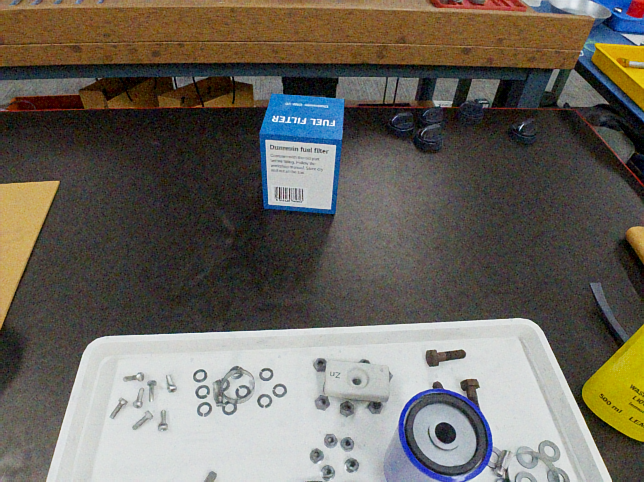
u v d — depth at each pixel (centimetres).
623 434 42.4
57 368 44.6
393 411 42.9
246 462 39.0
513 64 84.6
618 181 71.4
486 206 65.3
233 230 59.4
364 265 56.3
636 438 41.3
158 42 76.5
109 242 56.9
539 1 115.4
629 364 38.0
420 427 32.6
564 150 76.8
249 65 83.9
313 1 93.9
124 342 43.8
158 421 41.1
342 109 58.6
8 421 40.6
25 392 42.6
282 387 44.1
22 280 52.0
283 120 56.1
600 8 107.6
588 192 68.9
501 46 81.8
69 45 75.2
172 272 54.0
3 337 46.7
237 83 108.2
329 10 75.0
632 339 38.2
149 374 44.3
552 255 59.0
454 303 52.8
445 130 79.2
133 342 43.9
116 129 74.8
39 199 61.4
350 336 46.3
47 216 59.7
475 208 64.9
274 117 56.5
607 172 73.0
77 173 66.3
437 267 56.6
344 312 51.2
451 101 192.9
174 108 80.2
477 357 47.4
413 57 82.2
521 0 102.6
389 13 76.1
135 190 64.1
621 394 39.7
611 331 50.9
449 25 78.3
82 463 38.1
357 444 40.6
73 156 69.1
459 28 78.8
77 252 55.5
